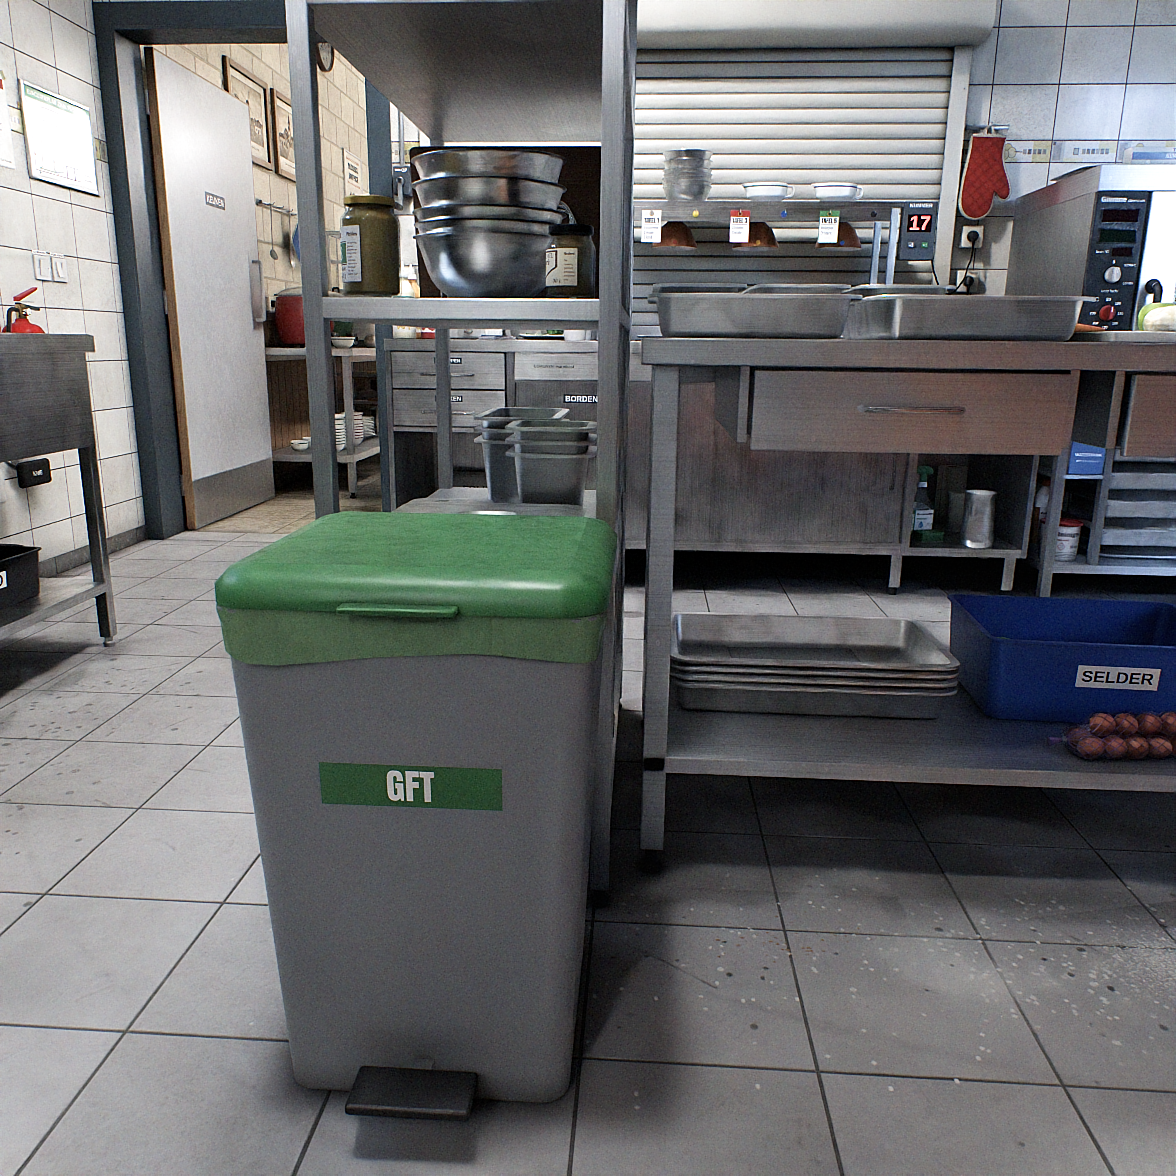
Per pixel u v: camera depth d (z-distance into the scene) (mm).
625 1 1232
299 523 4803
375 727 1020
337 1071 1158
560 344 3347
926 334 1445
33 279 3520
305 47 1270
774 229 3844
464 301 1338
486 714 1007
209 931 1482
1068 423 1433
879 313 1490
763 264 3876
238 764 2067
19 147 3422
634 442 3425
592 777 1246
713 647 2022
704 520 3477
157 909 1538
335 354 5358
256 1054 1228
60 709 2362
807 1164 1072
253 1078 1188
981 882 1642
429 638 981
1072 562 3422
